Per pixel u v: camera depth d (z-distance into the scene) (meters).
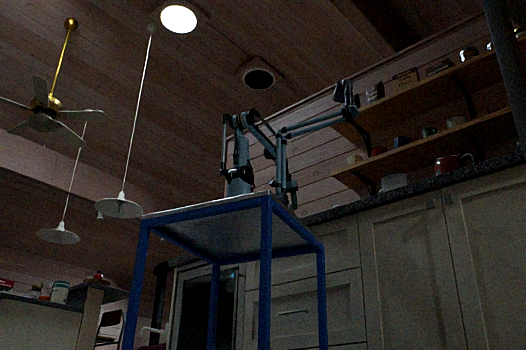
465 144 2.174
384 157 2.291
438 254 1.523
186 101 5.987
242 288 2.096
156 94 5.771
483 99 2.301
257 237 1.708
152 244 7.364
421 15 3.513
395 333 1.530
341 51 4.658
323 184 2.790
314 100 3.118
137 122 5.917
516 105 0.590
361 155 2.678
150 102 5.810
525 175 1.432
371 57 4.513
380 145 2.614
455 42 2.530
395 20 3.724
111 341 3.809
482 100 2.298
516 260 1.367
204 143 6.506
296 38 4.802
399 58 2.754
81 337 3.474
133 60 5.396
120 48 5.255
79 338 3.460
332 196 2.710
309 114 3.098
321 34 4.486
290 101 6.598
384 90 2.609
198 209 1.490
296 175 2.970
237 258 1.892
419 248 1.582
